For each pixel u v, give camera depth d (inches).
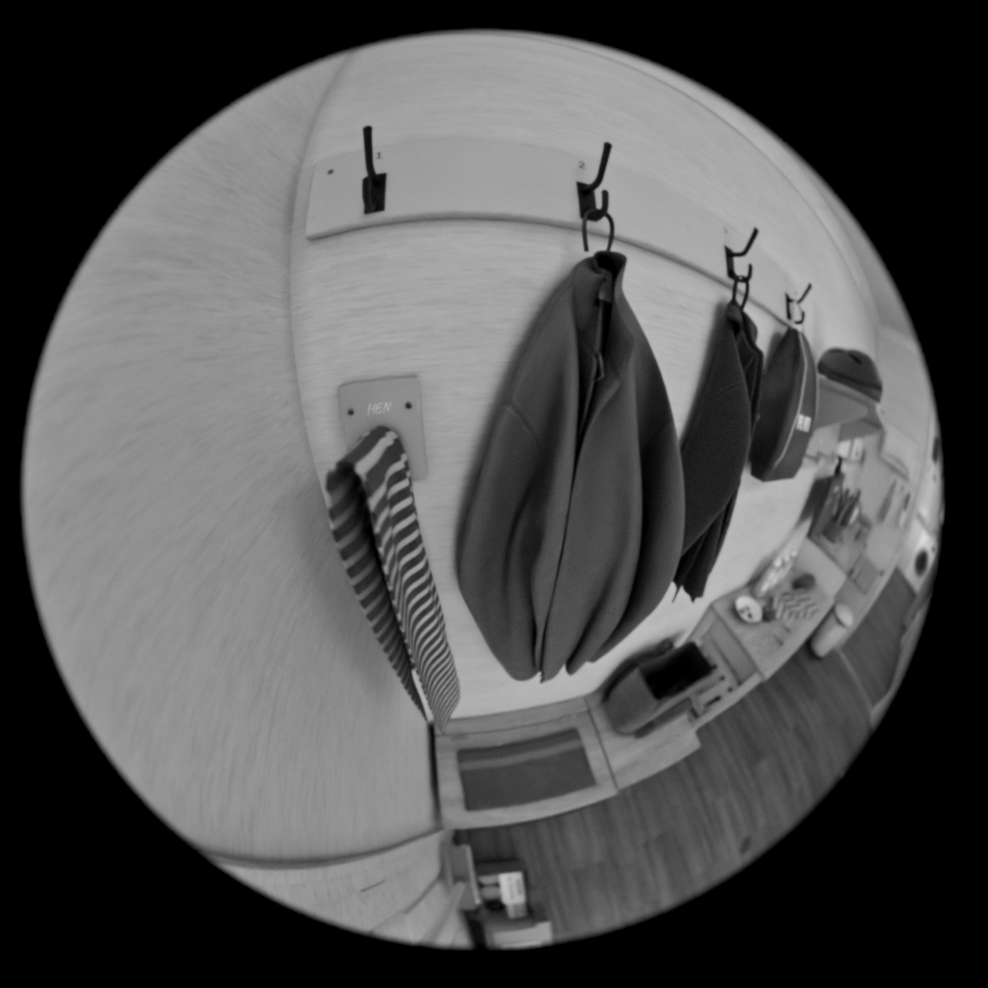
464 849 13.00
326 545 12.97
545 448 12.00
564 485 10.62
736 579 24.46
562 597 15.08
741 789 13.47
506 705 28.59
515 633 17.08
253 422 7.46
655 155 5.62
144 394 2.76
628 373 9.74
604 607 14.60
